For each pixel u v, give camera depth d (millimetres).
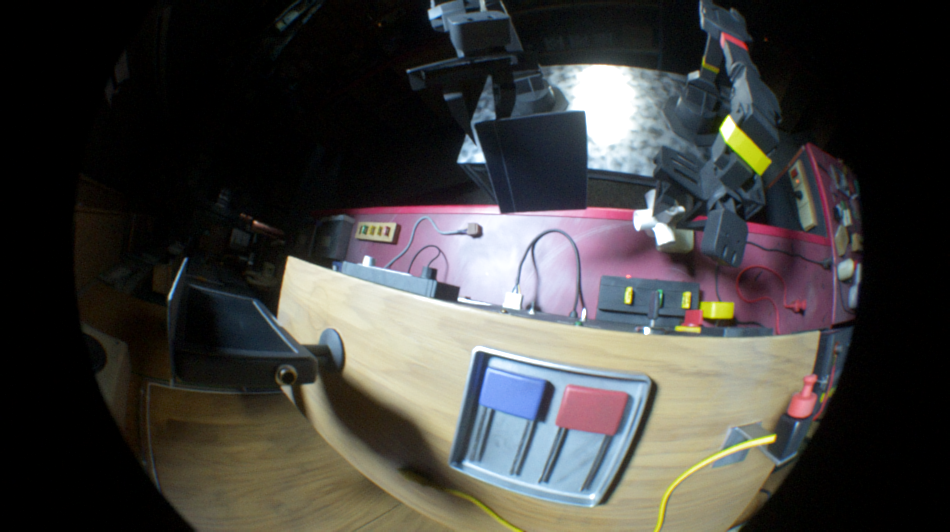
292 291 321
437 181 1901
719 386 79
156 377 134
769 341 62
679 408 90
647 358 114
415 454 163
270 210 3371
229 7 923
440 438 159
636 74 562
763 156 91
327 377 237
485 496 125
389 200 2113
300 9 2662
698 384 89
